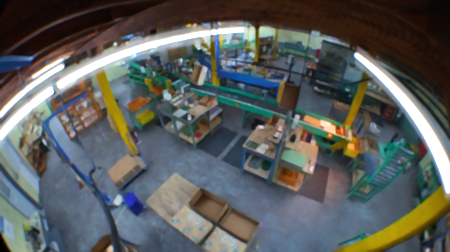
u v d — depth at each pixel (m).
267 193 2.799
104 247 1.137
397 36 0.204
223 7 0.458
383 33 0.232
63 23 0.390
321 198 2.574
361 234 1.318
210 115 3.996
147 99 4.390
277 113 3.538
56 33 0.378
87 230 1.690
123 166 2.765
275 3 0.368
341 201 2.436
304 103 5.620
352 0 0.237
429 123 0.241
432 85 1.771
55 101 3.006
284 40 12.626
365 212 2.081
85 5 0.228
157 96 5.604
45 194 1.836
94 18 0.570
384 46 0.250
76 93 3.588
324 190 2.713
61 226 1.442
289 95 2.907
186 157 3.546
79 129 4.052
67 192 2.208
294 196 2.697
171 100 3.286
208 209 1.865
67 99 3.304
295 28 11.426
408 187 2.118
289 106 2.935
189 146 3.838
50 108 4.947
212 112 4.020
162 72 5.542
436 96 1.755
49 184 2.143
